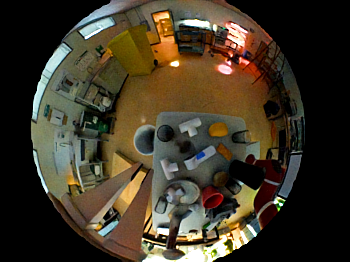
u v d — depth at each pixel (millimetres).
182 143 340
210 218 121
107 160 1286
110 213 659
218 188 246
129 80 1641
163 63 1511
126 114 1374
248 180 101
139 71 1414
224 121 313
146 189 58
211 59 1262
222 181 201
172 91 1248
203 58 1315
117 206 992
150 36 1623
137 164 89
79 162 516
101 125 1098
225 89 1042
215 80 1120
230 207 112
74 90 470
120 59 963
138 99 1379
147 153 707
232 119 302
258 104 763
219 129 262
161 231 177
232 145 279
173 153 340
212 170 282
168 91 1265
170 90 1261
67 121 451
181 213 246
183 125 288
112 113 1510
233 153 269
